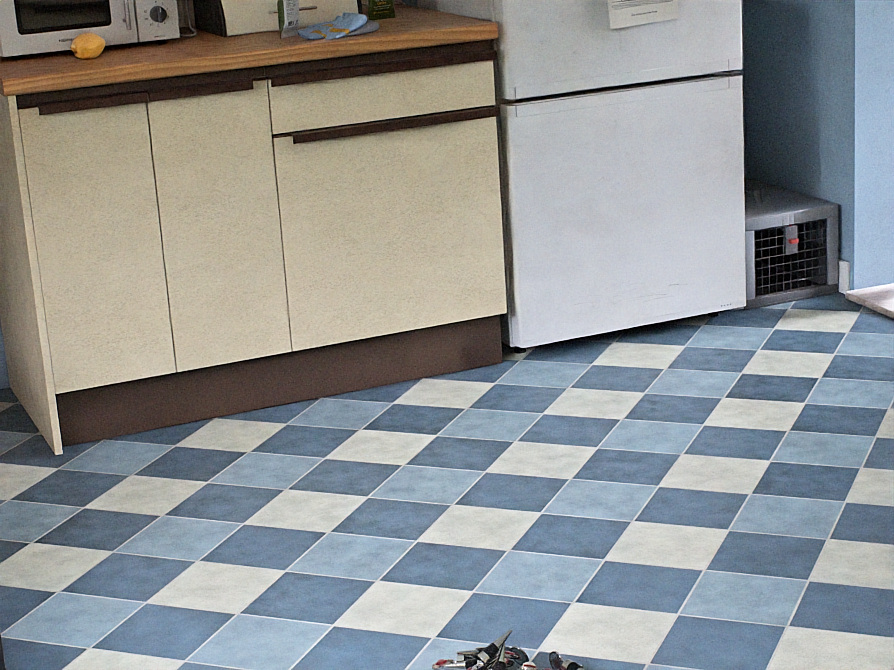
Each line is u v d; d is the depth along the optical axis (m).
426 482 3.960
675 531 3.612
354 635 3.248
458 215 4.551
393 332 4.558
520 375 4.655
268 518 3.815
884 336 4.783
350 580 3.481
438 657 3.143
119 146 4.162
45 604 3.462
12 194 4.211
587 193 4.696
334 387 4.584
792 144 5.342
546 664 3.092
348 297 4.485
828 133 5.161
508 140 4.583
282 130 4.310
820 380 4.465
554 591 3.375
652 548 3.538
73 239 4.171
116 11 4.354
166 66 4.135
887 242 5.180
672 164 4.778
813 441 4.055
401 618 3.303
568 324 4.769
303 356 4.529
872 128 5.062
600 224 4.734
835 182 5.170
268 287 4.393
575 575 3.438
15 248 4.312
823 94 5.151
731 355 4.707
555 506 3.779
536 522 3.702
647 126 4.719
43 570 3.622
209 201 4.280
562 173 4.652
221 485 4.022
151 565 3.612
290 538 3.702
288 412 4.484
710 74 4.830
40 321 4.187
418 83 4.421
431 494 3.889
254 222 4.338
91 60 4.223
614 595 3.341
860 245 5.144
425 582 3.450
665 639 3.155
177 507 3.909
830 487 3.785
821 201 5.185
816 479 3.834
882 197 5.134
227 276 4.344
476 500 3.840
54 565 3.643
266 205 4.340
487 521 3.724
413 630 3.252
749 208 5.157
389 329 4.551
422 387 4.610
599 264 4.762
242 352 4.407
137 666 3.182
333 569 3.537
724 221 4.886
